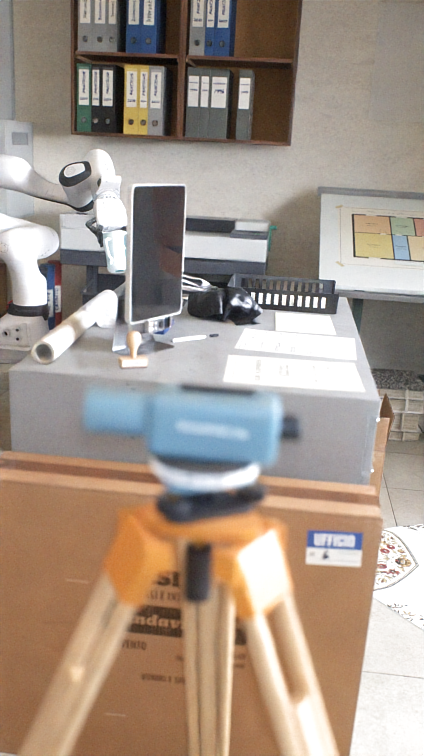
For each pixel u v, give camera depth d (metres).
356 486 1.492
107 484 1.444
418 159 4.096
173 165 4.265
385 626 2.182
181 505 0.724
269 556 0.760
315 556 1.408
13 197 4.090
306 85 4.050
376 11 3.897
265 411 0.715
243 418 0.717
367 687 1.926
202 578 0.795
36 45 4.153
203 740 1.288
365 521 1.375
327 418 1.485
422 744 1.745
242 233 3.821
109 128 3.930
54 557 1.481
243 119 3.836
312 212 4.252
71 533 1.459
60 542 1.469
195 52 3.772
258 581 0.738
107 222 2.253
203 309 2.054
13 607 1.530
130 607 0.744
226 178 4.252
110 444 1.560
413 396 3.569
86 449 1.571
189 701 1.194
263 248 3.804
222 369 1.614
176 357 1.686
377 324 4.404
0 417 3.648
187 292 2.336
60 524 1.455
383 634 2.145
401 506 2.942
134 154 4.272
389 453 3.462
